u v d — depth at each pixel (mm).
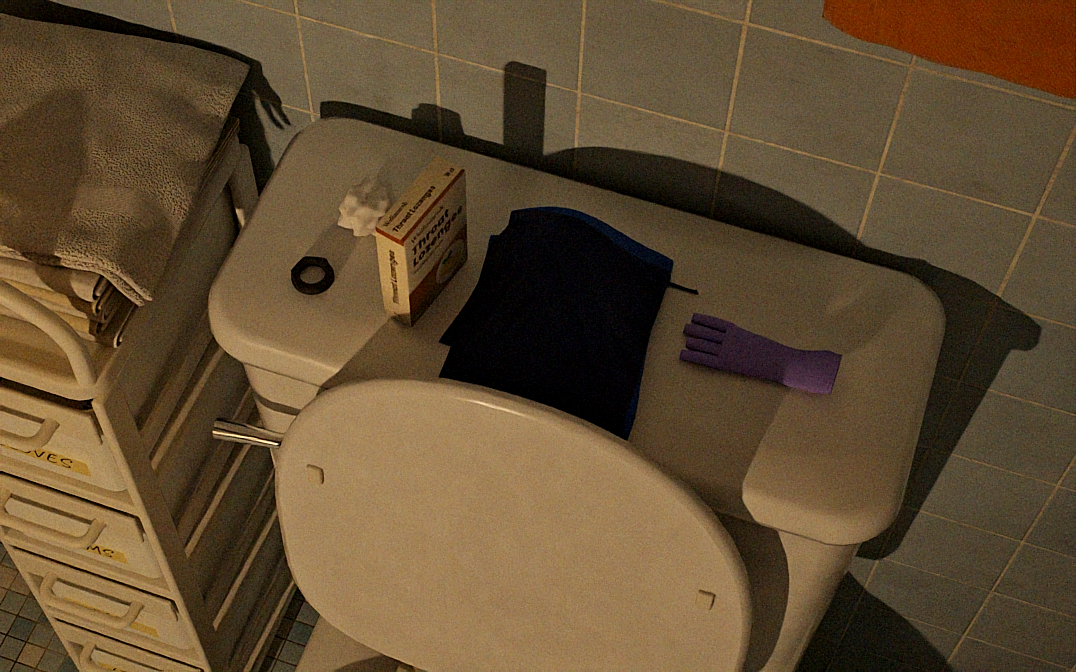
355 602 1349
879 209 1165
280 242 1195
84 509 1390
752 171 1178
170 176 1201
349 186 1222
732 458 1104
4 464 1379
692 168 1198
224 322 1163
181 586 1500
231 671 1752
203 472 1515
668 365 1142
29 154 1205
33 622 1891
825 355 1132
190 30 1266
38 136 1216
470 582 1251
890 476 1099
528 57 1159
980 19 916
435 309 1164
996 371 1275
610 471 1061
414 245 1085
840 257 1195
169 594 1507
